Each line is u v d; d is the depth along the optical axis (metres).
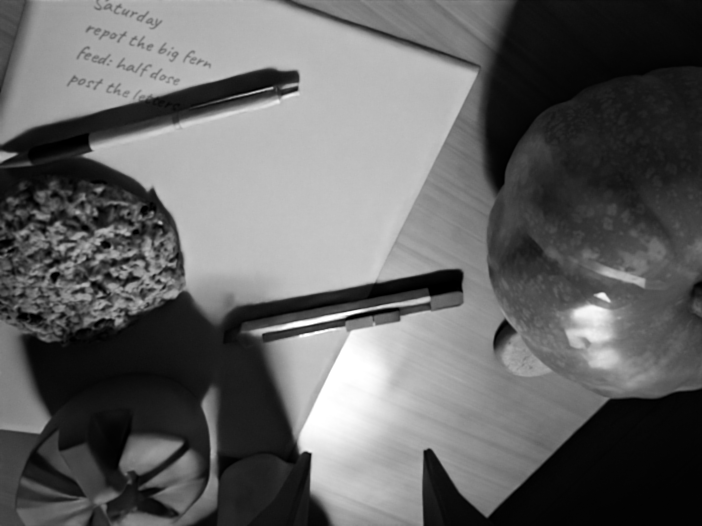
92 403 0.341
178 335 0.370
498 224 0.321
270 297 0.372
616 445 1.654
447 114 0.351
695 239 0.285
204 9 0.307
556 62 0.353
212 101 0.318
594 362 0.305
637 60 0.362
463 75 0.344
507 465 0.462
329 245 0.367
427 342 0.407
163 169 0.332
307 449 0.421
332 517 0.448
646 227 0.280
